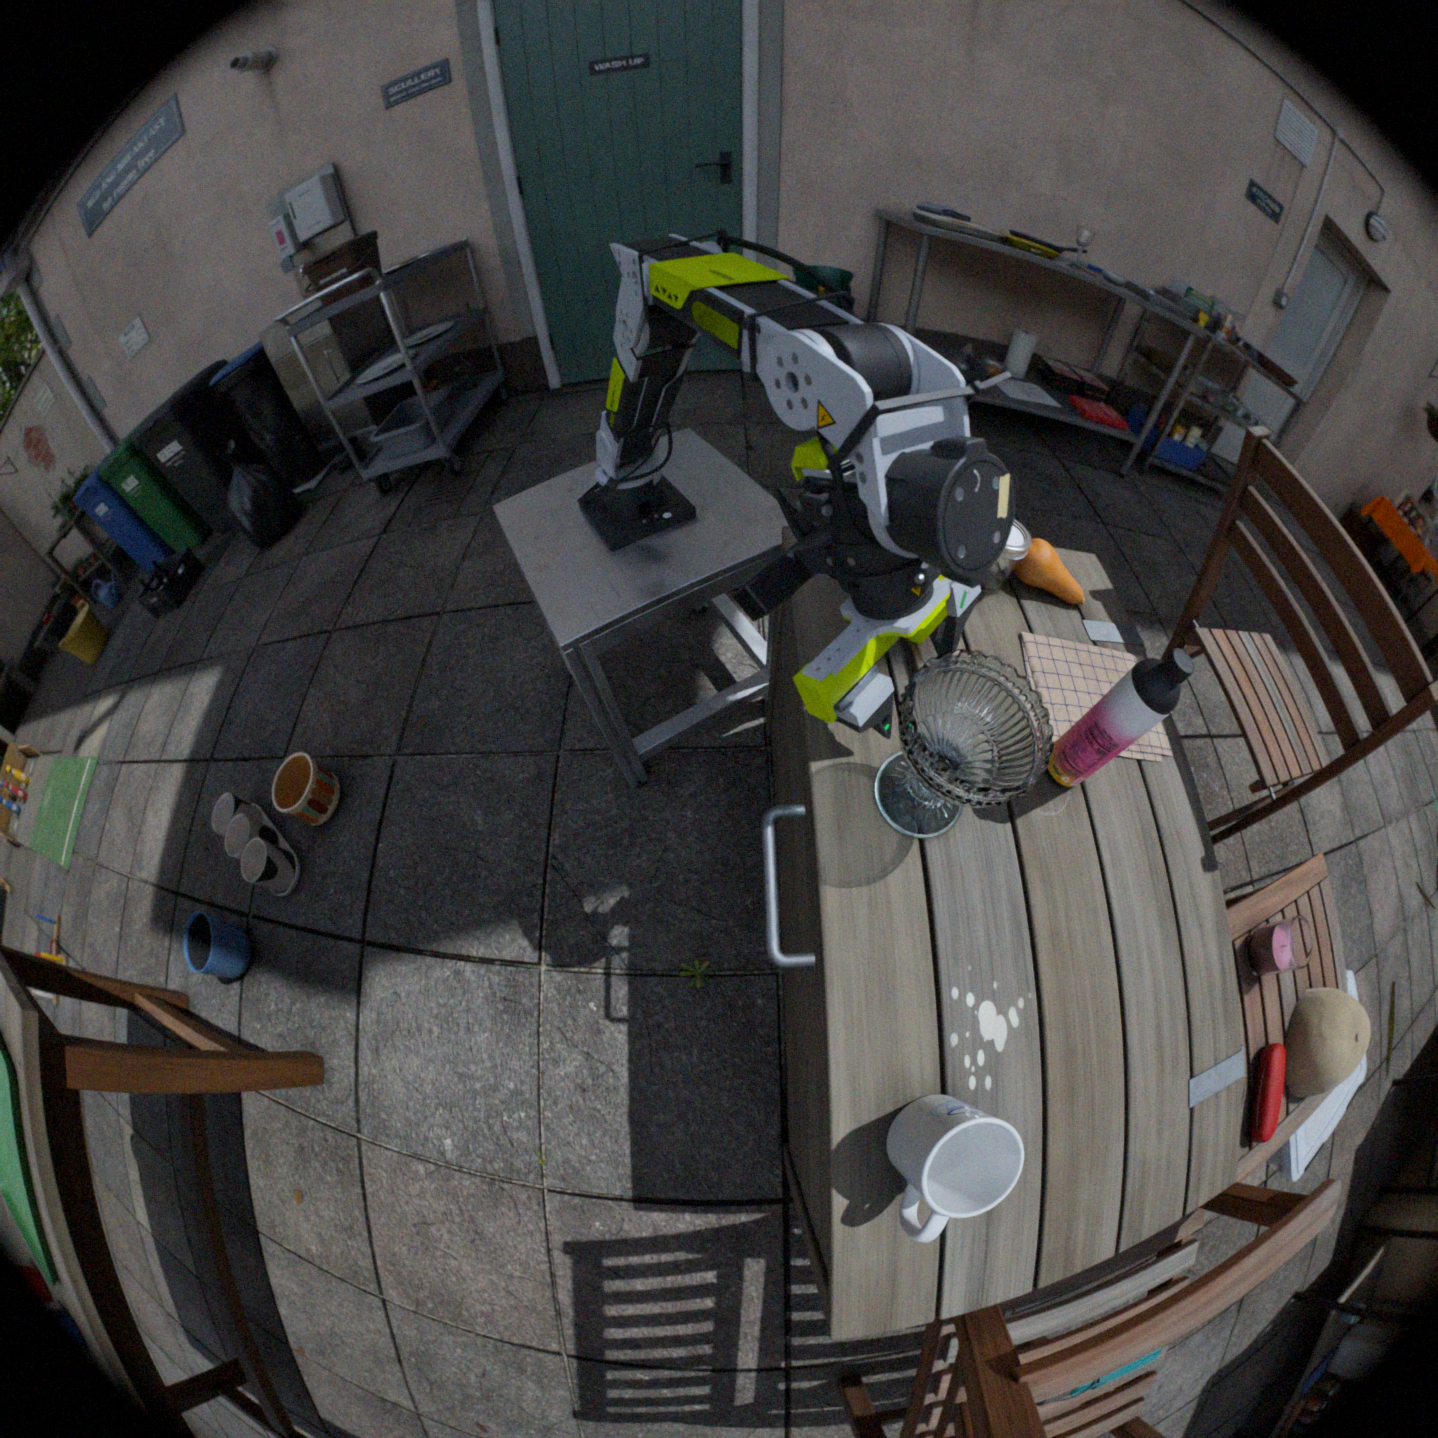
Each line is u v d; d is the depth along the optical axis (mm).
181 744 1111
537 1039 825
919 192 1097
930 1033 374
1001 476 195
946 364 192
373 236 765
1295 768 560
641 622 653
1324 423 1286
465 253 1204
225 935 749
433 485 1618
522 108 688
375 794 1044
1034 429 1849
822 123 863
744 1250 635
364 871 958
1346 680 1254
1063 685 526
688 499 722
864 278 1508
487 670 1198
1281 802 506
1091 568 631
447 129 673
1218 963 372
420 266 967
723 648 1215
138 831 951
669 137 923
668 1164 721
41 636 1357
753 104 792
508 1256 596
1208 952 379
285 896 915
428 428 1452
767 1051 824
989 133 765
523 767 1078
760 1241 645
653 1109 772
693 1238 647
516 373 1850
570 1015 848
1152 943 393
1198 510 1685
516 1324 507
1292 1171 344
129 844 925
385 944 893
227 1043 591
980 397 1514
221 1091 439
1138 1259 292
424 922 915
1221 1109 291
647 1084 793
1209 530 1612
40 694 1349
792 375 215
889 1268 271
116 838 928
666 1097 783
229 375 1026
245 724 1141
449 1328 468
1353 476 1470
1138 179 693
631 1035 835
